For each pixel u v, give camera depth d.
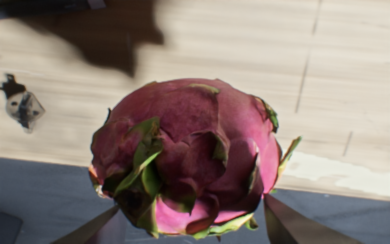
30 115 0.370
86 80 0.364
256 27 0.317
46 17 0.332
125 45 0.339
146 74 0.354
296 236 0.192
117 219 0.237
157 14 0.320
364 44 0.316
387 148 0.372
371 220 1.787
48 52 0.351
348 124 0.361
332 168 0.394
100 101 0.377
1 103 0.391
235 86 0.351
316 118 0.361
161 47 0.337
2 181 1.905
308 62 0.330
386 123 0.356
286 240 0.203
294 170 0.401
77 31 0.336
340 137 0.371
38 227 2.087
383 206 1.729
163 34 0.329
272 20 0.312
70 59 0.353
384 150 0.374
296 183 0.411
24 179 1.880
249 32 0.320
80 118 0.391
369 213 1.763
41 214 2.021
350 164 0.388
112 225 0.231
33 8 0.320
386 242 1.862
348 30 0.310
